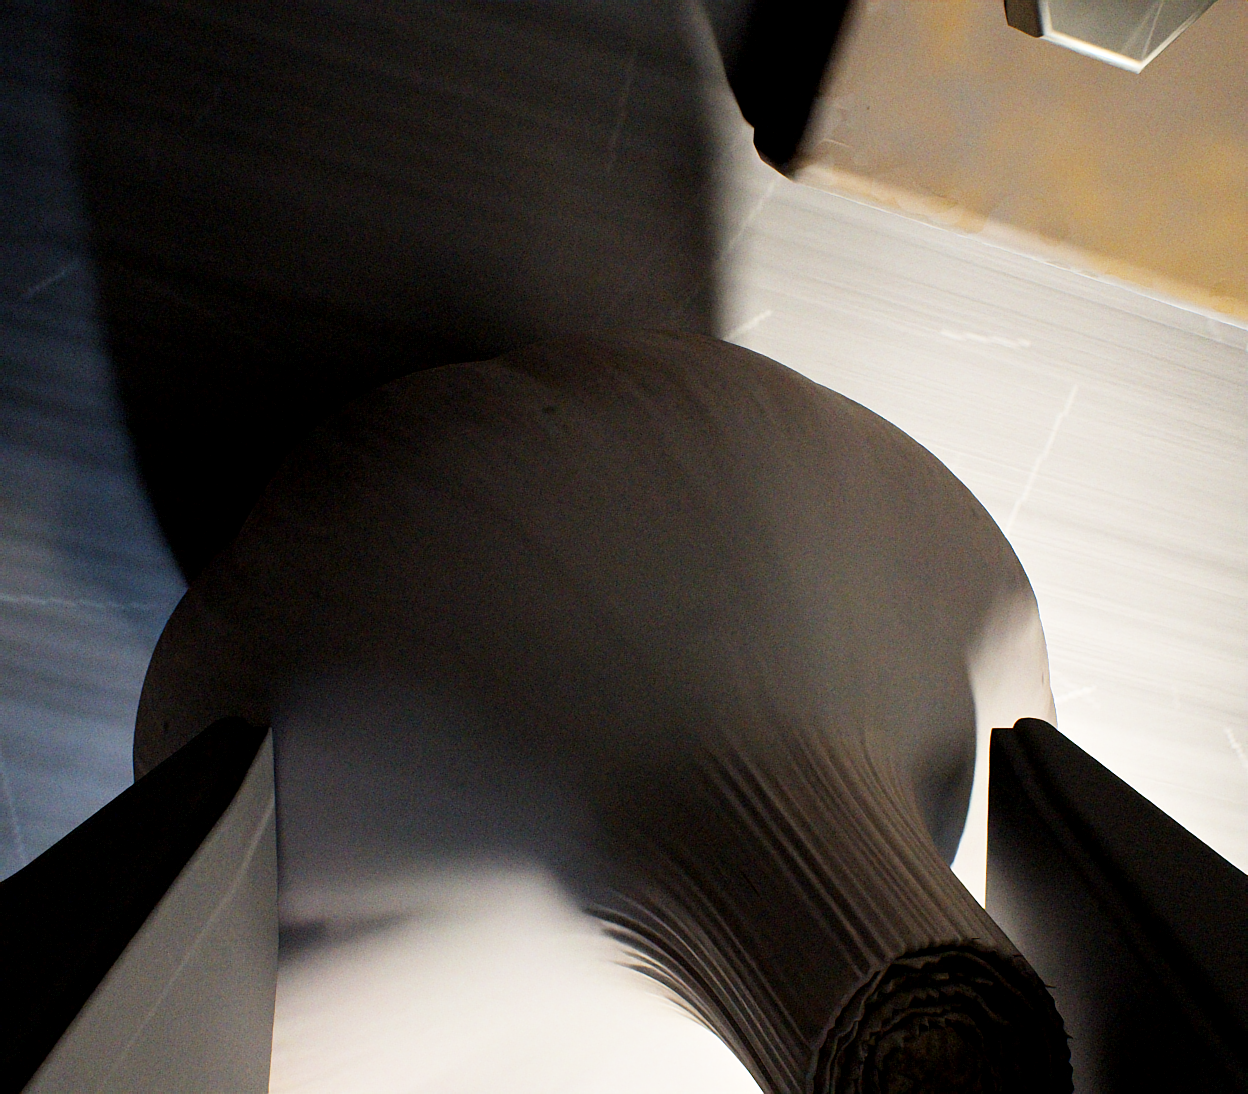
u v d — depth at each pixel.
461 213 0.173
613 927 0.131
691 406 0.141
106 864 0.115
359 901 0.140
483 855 0.135
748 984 0.117
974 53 0.170
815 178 0.171
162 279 0.170
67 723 0.178
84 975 0.103
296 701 0.140
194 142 0.168
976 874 0.146
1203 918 0.108
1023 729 0.137
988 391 0.187
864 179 0.171
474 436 0.141
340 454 0.144
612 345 0.147
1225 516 0.194
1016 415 0.188
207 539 0.176
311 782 0.140
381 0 0.168
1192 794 0.201
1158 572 0.195
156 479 0.174
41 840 0.180
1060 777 0.128
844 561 0.139
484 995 0.139
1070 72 0.172
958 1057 0.113
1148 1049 0.104
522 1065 0.142
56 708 0.177
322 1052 0.146
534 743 0.133
